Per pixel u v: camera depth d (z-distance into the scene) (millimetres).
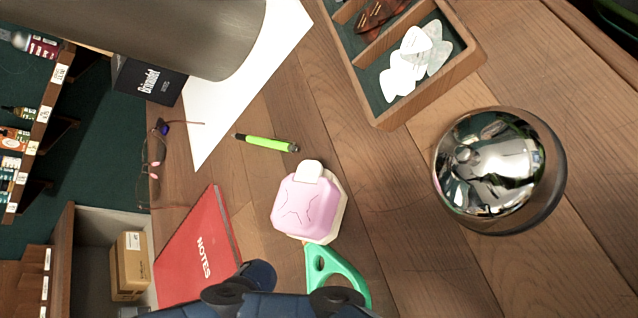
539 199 196
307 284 326
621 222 185
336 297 111
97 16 368
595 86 207
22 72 991
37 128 950
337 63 377
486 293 229
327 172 341
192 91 623
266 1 510
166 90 642
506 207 198
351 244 317
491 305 225
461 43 274
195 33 441
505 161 195
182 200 564
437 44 284
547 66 230
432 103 289
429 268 261
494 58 258
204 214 482
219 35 461
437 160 229
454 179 213
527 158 192
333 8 390
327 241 319
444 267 254
